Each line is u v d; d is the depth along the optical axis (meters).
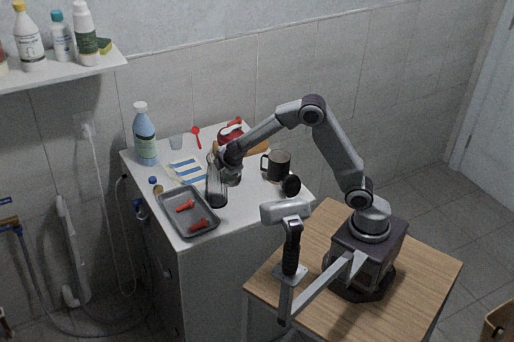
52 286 2.347
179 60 1.997
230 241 1.770
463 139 3.275
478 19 2.810
